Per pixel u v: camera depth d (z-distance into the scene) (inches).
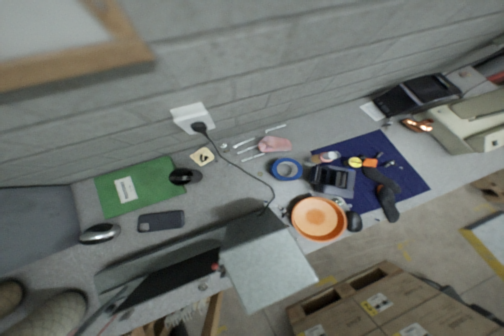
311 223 16.99
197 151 18.08
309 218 17.14
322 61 10.49
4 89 5.12
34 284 14.87
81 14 4.06
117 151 13.73
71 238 15.28
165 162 18.47
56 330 11.94
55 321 12.13
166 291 10.07
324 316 37.08
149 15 4.80
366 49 10.85
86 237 14.38
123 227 16.69
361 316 34.50
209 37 6.15
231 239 11.38
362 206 18.26
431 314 30.79
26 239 12.50
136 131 11.43
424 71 21.18
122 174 17.84
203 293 15.12
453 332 27.35
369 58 12.29
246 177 18.89
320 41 8.50
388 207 18.01
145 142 13.83
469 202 53.77
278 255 9.83
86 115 8.12
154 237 16.49
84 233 14.87
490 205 53.71
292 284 9.37
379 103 22.27
